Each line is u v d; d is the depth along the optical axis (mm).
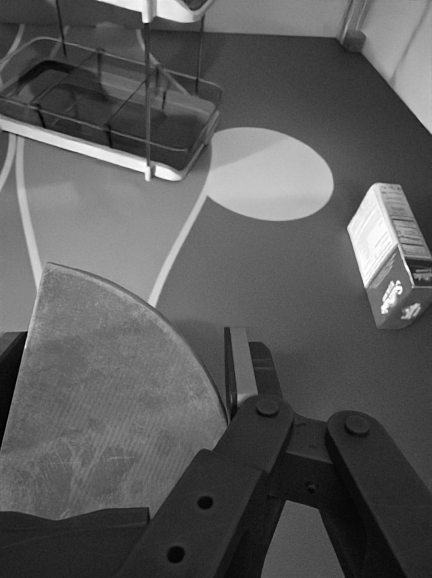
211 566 54
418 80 827
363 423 84
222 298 505
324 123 782
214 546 57
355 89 882
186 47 903
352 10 956
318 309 513
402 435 427
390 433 427
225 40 949
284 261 554
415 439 426
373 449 79
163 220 573
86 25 902
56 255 513
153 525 60
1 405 111
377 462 76
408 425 435
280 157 698
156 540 58
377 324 503
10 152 620
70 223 548
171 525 60
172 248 544
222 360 454
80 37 870
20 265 497
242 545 71
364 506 69
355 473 74
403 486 71
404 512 67
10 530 66
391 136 783
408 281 444
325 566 349
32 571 60
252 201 620
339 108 824
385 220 500
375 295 513
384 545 63
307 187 657
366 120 808
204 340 466
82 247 526
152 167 608
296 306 511
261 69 884
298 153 711
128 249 533
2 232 524
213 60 881
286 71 893
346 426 83
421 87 821
